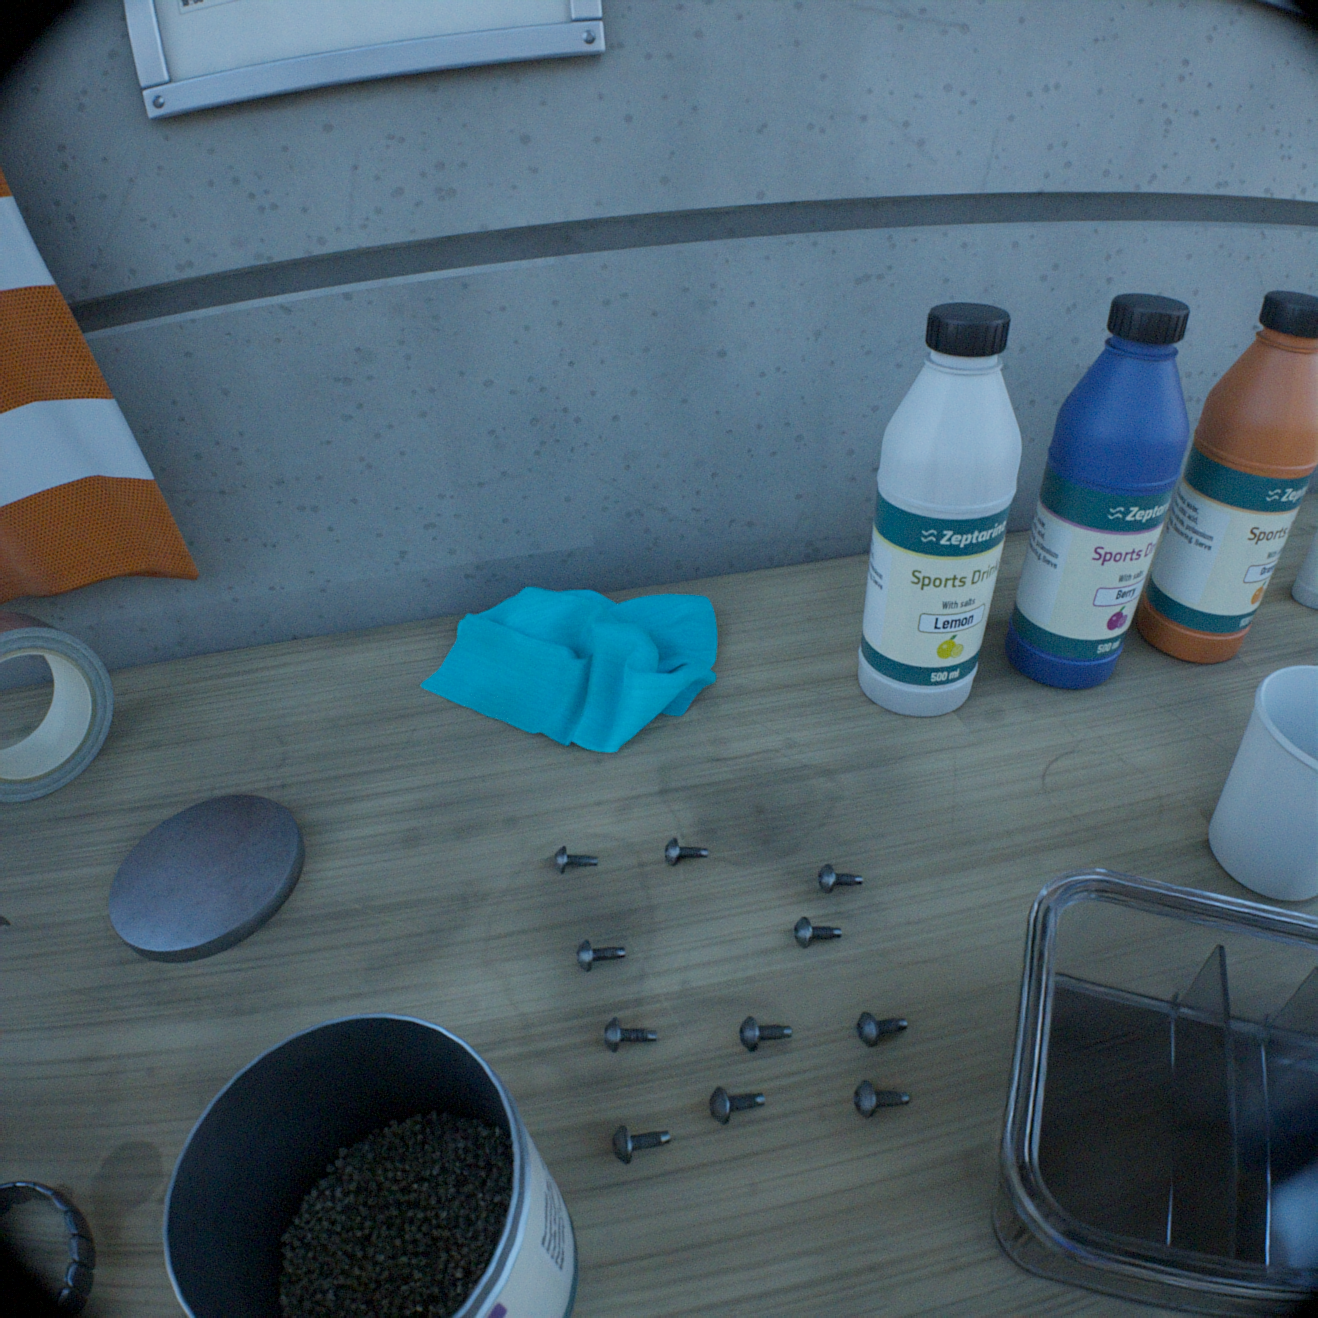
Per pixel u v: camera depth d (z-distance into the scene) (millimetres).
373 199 406
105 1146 279
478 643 514
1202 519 431
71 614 514
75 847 408
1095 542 404
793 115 418
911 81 415
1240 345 555
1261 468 394
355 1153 253
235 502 492
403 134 389
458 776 439
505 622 510
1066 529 411
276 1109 223
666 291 466
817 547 598
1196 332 542
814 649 513
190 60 340
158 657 548
